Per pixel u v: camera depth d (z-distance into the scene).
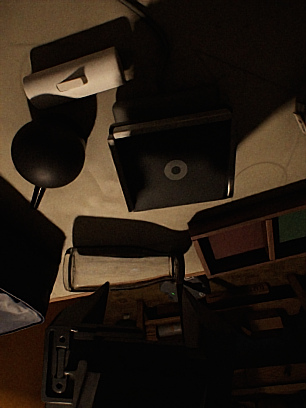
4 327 0.307
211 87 0.192
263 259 0.331
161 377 0.131
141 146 0.170
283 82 0.205
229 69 0.198
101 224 0.308
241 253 0.343
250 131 0.233
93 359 0.135
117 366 0.130
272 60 0.194
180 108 0.199
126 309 2.203
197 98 0.194
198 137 0.167
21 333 0.972
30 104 0.211
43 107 0.193
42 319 0.299
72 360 0.135
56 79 0.177
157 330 1.995
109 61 0.170
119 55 0.189
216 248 0.334
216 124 0.161
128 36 0.181
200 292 1.754
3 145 0.235
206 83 0.204
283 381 1.416
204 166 0.182
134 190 0.195
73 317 0.156
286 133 0.235
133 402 0.121
